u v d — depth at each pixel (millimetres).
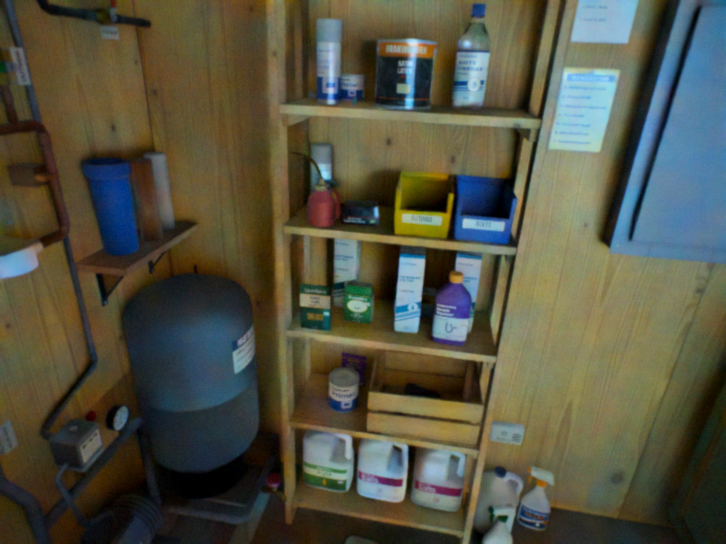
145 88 1510
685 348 1541
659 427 1676
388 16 1298
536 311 1576
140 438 1402
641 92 1272
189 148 1548
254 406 1628
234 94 1453
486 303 1594
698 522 1544
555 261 1496
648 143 1232
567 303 1546
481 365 1650
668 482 1763
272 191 1560
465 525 1639
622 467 1771
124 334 1497
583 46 1251
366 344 1409
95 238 1322
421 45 1121
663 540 1795
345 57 1358
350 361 1735
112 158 1260
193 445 1484
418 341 1410
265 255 1661
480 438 1500
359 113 1144
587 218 1427
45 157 1035
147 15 1403
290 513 1762
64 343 1250
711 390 1586
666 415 1652
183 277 1450
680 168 1221
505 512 1581
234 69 1423
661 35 1193
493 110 1259
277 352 1824
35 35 1069
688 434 1667
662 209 1268
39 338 1167
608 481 1808
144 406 1468
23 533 1202
